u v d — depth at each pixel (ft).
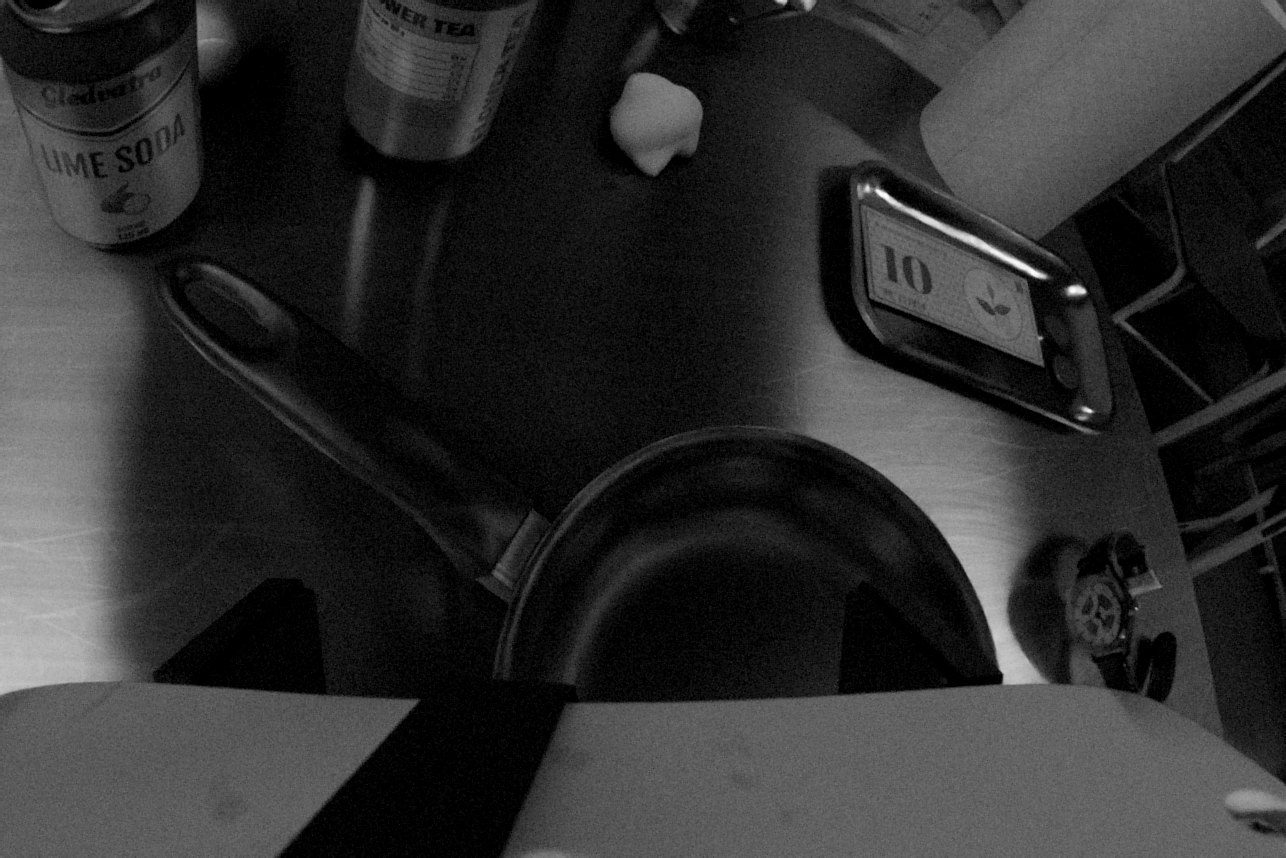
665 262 1.173
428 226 1.029
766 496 1.026
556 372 1.028
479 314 1.013
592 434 1.017
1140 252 7.207
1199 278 4.365
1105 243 6.883
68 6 0.538
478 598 0.878
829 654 1.018
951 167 1.555
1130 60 1.169
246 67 0.997
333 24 1.090
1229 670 3.046
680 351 1.123
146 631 0.706
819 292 1.285
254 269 0.902
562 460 0.986
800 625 1.017
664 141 1.184
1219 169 9.895
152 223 0.796
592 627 0.904
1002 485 1.306
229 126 0.953
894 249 1.397
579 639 0.890
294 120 1.000
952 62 1.844
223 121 0.952
